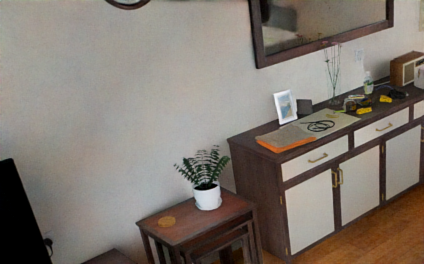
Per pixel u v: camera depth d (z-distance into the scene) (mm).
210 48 3267
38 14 2581
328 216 3833
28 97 2673
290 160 3398
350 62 4118
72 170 2945
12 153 2710
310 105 3795
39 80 2681
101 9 2767
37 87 2686
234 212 3328
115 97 2971
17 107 2655
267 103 3706
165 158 3311
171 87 3179
